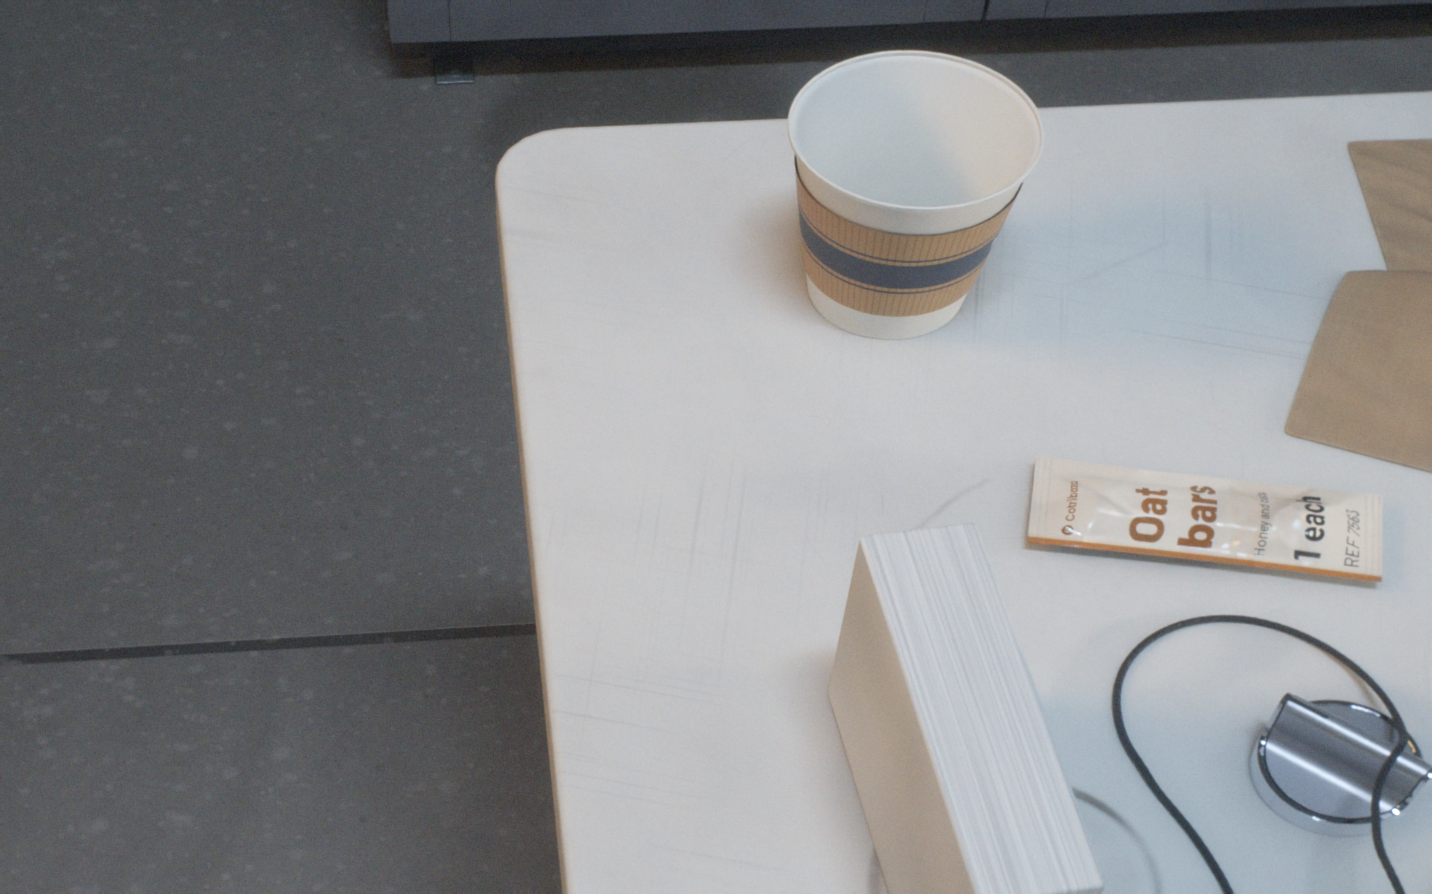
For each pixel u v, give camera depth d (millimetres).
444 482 1866
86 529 1830
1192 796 916
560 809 906
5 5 2150
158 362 1925
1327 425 1018
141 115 2078
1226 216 1086
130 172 2040
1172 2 2077
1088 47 2162
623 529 978
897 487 994
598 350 1031
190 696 1750
